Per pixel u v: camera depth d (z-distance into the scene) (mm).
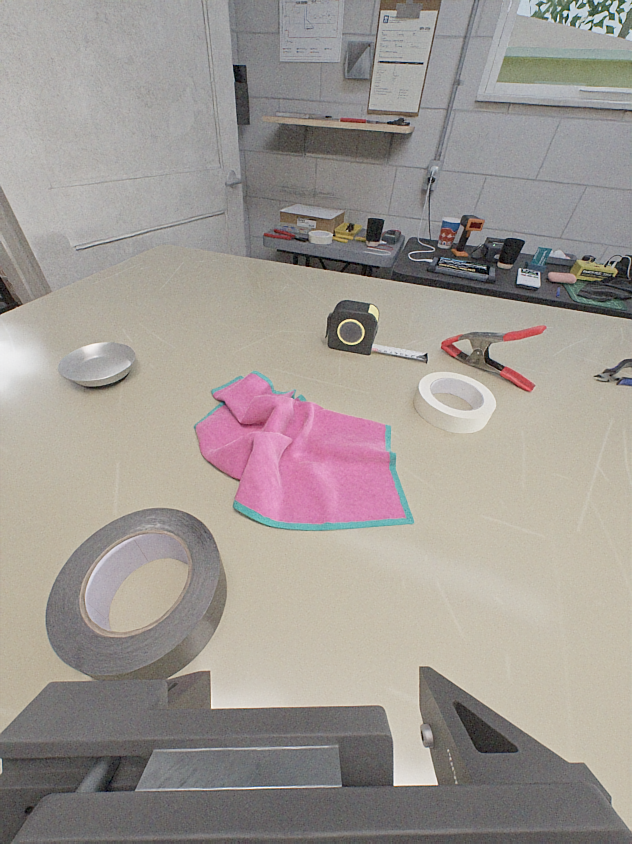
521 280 1237
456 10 1232
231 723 75
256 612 296
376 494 393
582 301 1178
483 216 1589
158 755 70
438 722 107
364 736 72
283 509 372
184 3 1003
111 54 897
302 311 741
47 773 74
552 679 272
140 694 83
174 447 432
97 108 914
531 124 1349
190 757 70
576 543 362
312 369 578
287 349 621
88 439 434
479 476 423
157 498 376
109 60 898
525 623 301
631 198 1386
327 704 253
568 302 1175
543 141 1368
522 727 249
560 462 448
